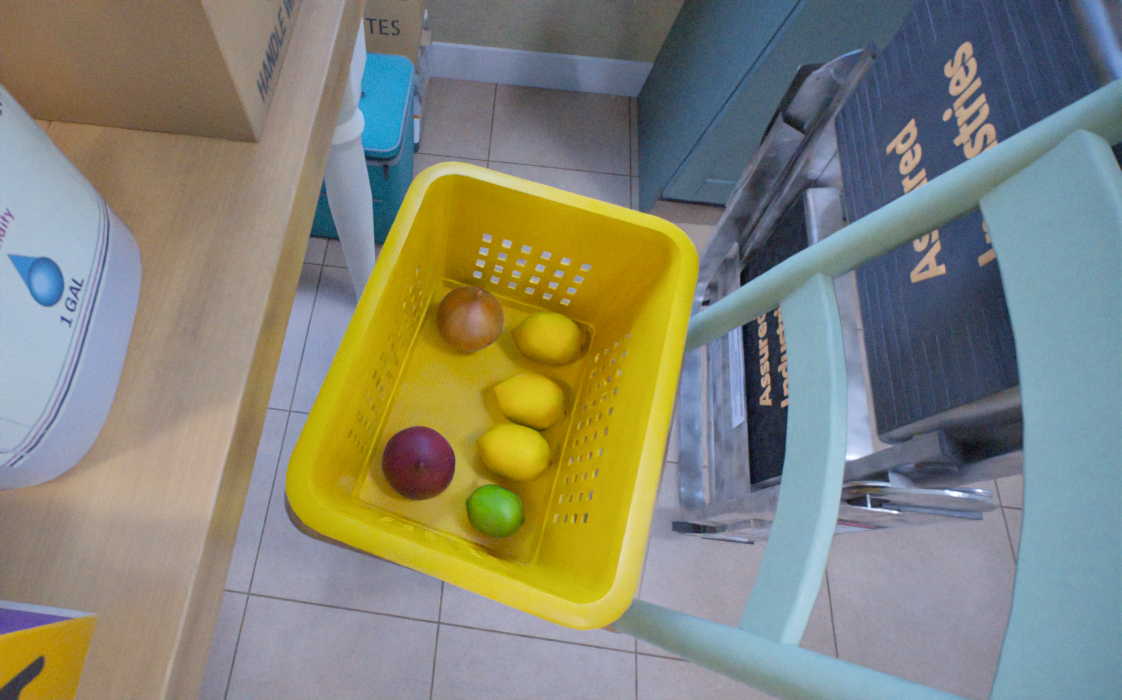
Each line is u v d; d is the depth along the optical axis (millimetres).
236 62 232
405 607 888
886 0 659
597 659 860
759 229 710
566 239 454
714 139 894
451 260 540
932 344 357
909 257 390
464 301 506
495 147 1231
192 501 207
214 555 214
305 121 275
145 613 193
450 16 1165
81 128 274
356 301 1091
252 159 267
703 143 906
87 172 264
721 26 888
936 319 357
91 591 196
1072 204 242
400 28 934
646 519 335
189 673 204
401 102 889
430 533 462
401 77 907
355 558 915
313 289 1101
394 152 862
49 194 175
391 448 472
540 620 880
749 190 667
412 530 423
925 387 360
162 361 228
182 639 193
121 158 267
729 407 746
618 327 485
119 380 225
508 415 496
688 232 1148
